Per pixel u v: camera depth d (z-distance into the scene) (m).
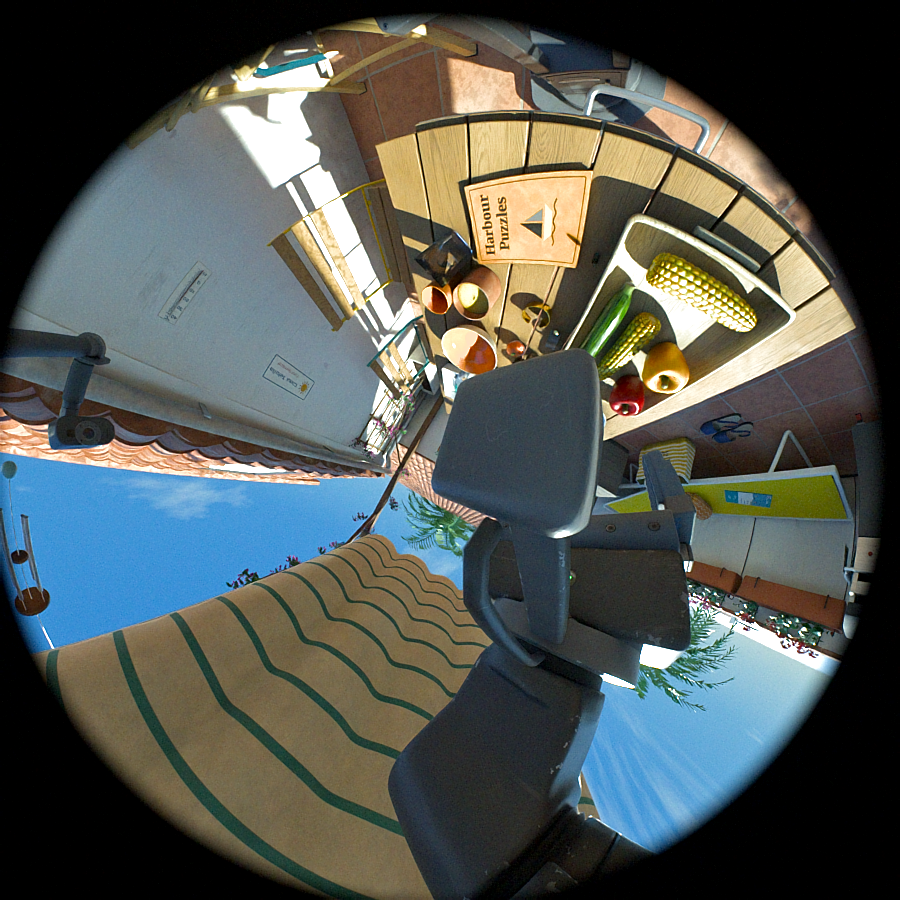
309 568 0.955
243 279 0.360
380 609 0.930
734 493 0.479
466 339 0.498
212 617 0.353
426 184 0.146
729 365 0.117
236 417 0.600
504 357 0.496
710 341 0.120
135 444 0.331
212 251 0.223
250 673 0.313
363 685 0.478
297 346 0.721
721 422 0.482
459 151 0.090
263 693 0.272
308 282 0.407
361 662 0.561
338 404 1.188
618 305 0.177
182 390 0.358
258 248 0.329
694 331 0.131
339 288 0.507
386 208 0.327
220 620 0.365
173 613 0.276
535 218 0.144
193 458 0.733
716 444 0.603
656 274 0.104
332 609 0.826
